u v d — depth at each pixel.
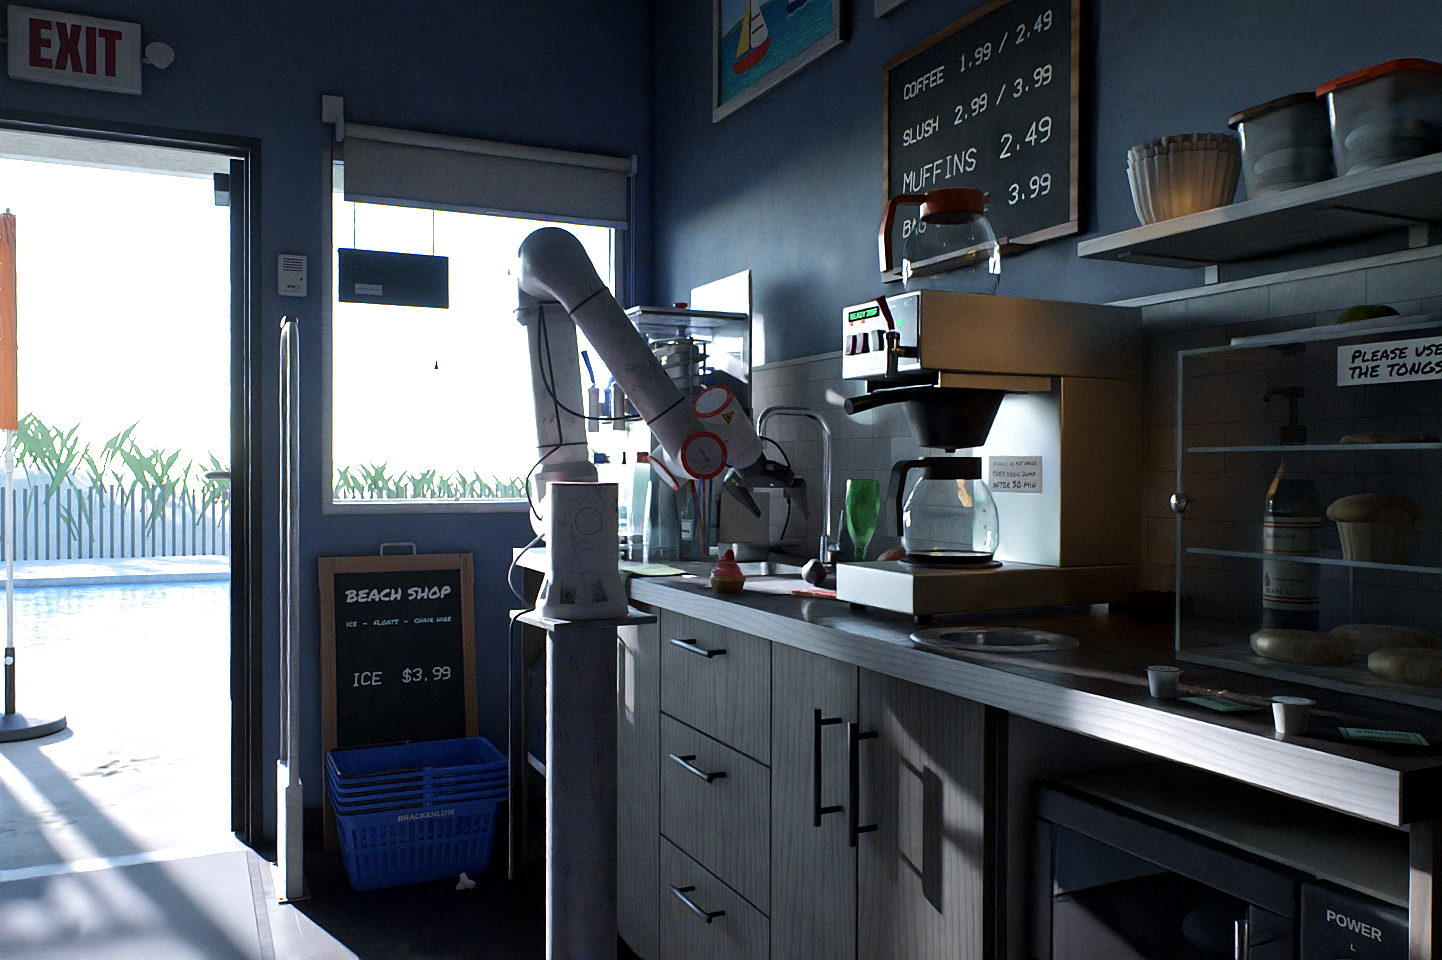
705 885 2.042
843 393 2.707
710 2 3.422
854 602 1.768
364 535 3.458
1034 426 1.792
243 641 3.429
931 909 1.420
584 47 3.741
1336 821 1.157
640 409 1.824
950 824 1.385
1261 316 1.653
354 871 2.956
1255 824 1.146
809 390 2.855
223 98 3.271
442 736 3.446
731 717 1.942
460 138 3.515
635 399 1.817
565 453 1.897
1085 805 1.230
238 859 3.187
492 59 3.609
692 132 3.546
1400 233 1.477
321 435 3.400
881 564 1.786
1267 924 1.023
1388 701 1.106
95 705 5.267
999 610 1.808
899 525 1.716
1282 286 1.621
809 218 2.881
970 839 1.349
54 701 6.112
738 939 1.920
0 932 2.683
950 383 1.655
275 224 3.336
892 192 2.511
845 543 2.700
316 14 3.378
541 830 3.011
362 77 3.437
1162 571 1.822
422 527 3.533
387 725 3.382
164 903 2.864
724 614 1.912
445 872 3.057
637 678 2.349
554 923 1.778
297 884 2.915
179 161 5.361
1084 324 1.754
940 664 1.363
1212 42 1.747
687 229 3.583
